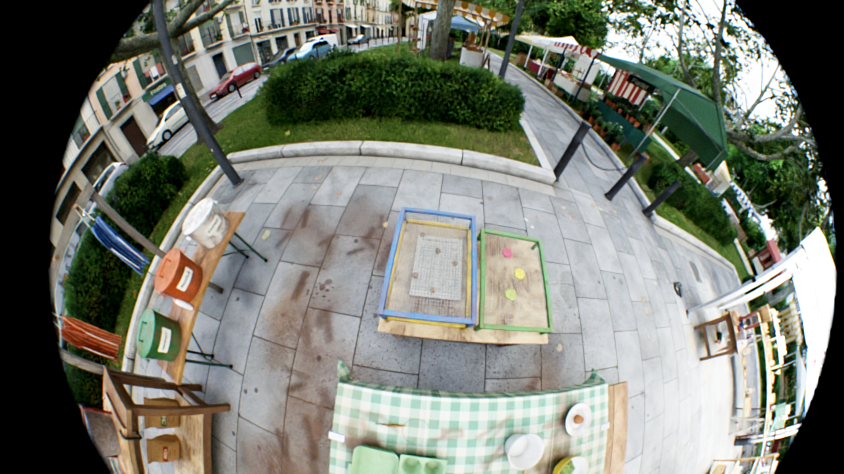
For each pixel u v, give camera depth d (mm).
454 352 1130
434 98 1949
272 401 809
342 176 1746
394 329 725
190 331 537
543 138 2777
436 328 746
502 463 339
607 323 1314
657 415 900
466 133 2178
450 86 1809
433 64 1570
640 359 1171
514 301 835
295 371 935
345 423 354
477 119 2132
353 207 1567
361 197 1630
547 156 2443
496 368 1103
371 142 1890
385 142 1906
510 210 1752
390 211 1584
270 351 954
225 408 651
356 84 1733
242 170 1731
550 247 1605
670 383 1044
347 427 350
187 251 1123
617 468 453
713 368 1080
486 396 449
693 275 1859
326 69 1516
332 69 1555
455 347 1145
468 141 2055
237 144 1850
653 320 1370
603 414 400
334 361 1011
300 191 1609
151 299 773
